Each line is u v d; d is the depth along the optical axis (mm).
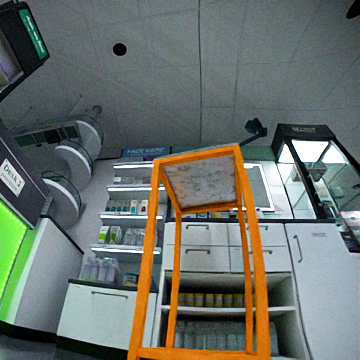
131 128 3111
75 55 2230
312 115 2219
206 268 1143
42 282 1311
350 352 739
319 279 918
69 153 2088
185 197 1173
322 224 1078
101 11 1763
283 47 1728
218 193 1094
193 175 1018
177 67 2198
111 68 2345
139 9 1706
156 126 3005
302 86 1977
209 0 1555
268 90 2134
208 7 1596
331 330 787
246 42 1767
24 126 3316
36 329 1209
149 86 2488
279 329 1035
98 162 2661
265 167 2019
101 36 2000
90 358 1035
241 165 745
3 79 962
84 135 2391
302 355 793
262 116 2460
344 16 1540
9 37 866
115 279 1430
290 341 897
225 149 826
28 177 1223
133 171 2192
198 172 995
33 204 1278
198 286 1345
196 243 1242
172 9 1662
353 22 1569
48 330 1333
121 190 1990
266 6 1530
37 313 1236
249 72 2023
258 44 1755
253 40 1737
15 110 3037
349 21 1560
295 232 1106
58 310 1477
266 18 1586
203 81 2282
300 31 1621
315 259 981
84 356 1067
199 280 1227
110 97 2711
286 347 925
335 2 1495
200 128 2917
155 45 2016
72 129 2378
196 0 1570
